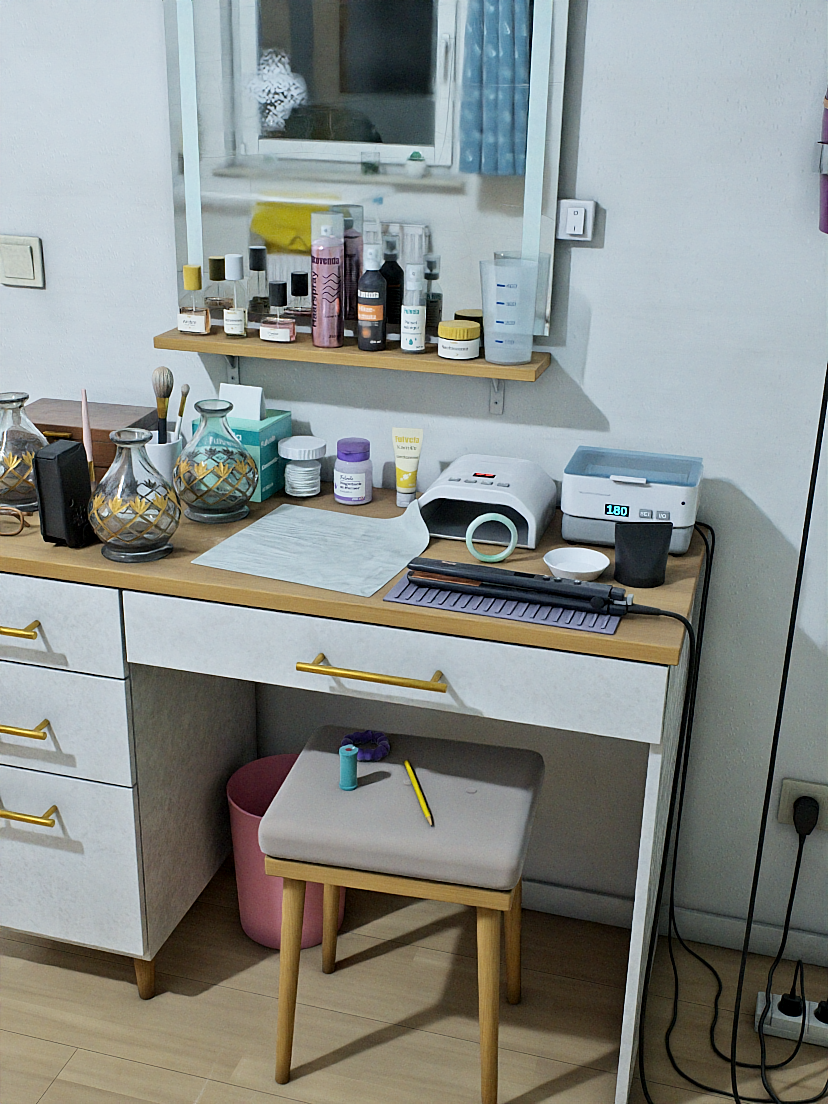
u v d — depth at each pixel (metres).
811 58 1.722
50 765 1.907
